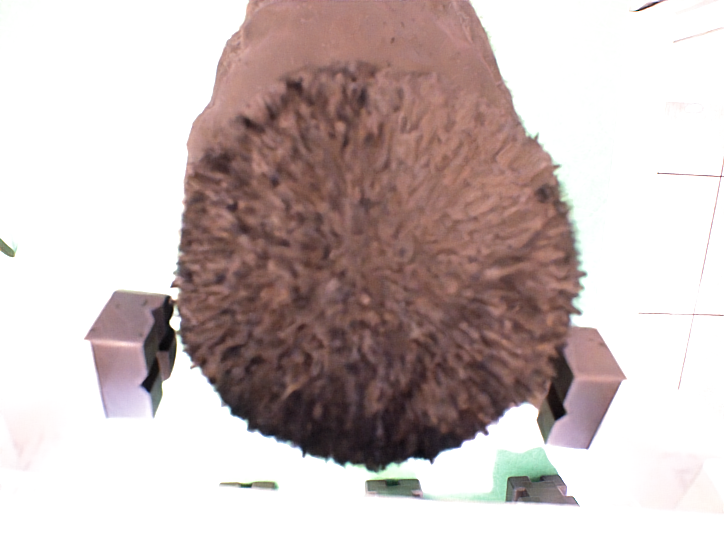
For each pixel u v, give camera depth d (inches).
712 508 2.79
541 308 2.84
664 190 48.62
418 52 4.42
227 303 2.80
